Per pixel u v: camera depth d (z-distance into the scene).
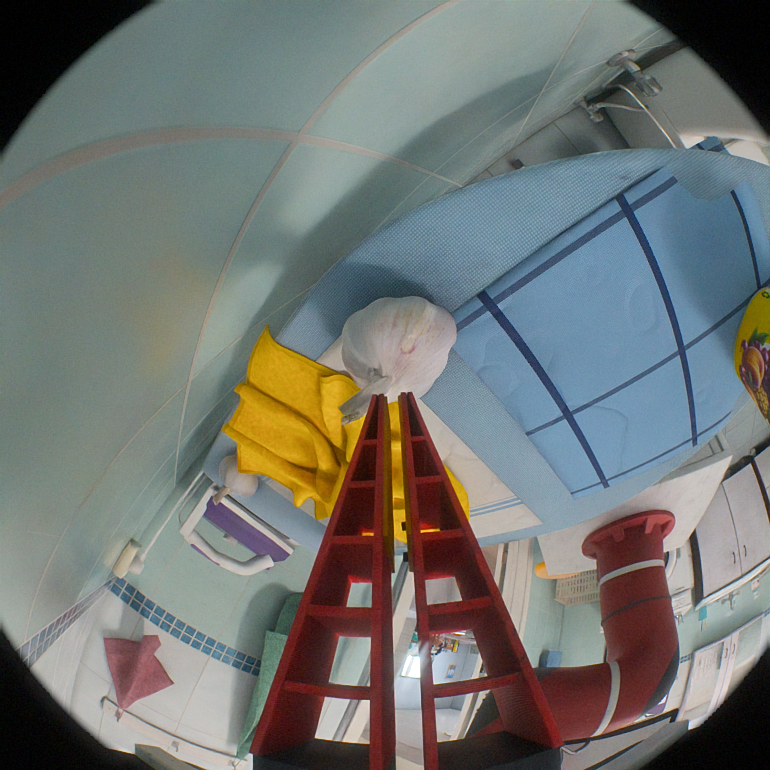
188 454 0.459
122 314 0.069
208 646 0.405
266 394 0.239
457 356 0.163
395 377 0.126
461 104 0.129
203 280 0.110
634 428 0.148
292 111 0.057
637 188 0.071
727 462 0.203
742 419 0.688
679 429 0.133
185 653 0.350
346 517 0.060
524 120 0.293
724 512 0.726
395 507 0.221
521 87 0.136
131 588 0.356
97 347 0.064
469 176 0.589
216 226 0.085
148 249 0.060
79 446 0.078
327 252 0.272
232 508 0.520
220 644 0.430
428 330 0.121
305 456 0.269
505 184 0.099
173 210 0.057
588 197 0.087
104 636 0.212
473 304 0.140
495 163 0.653
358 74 0.055
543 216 0.102
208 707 0.270
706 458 0.234
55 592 0.057
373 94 0.073
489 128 0.237
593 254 0.102
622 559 0.312
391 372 0.125
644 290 0.100
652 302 0.101
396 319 0.120
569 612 1.520
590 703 0.115
